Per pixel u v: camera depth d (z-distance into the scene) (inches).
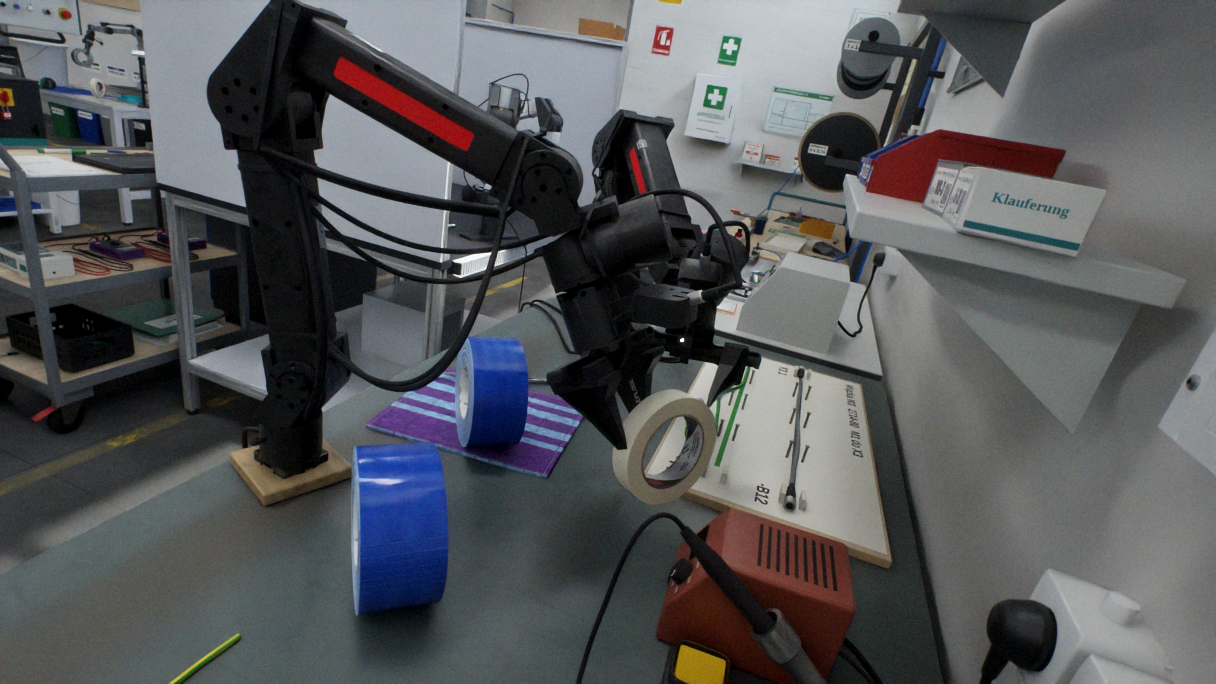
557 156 20.20
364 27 60.27
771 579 19.42
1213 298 15.15
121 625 18.35
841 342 58.73
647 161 33.98
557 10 428.22
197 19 67.03
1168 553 14.05
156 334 89.69
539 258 210.73
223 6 65.34
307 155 21.84
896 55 80.69
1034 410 23.14
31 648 17.22
